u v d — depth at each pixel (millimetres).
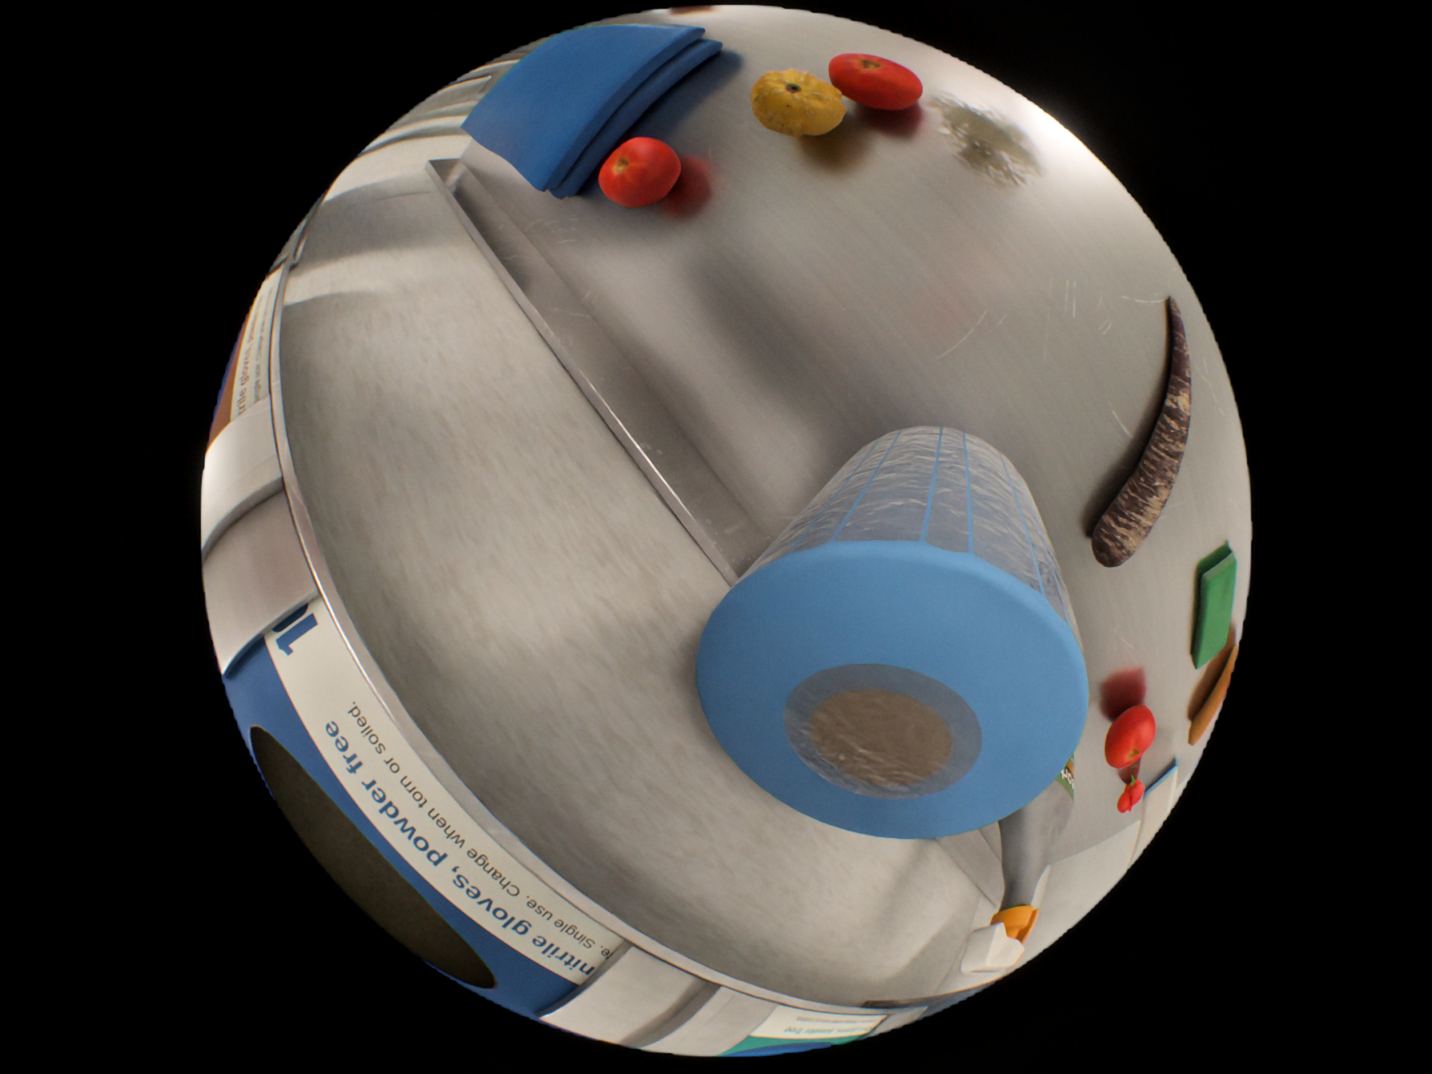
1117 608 240
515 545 237
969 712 128
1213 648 156
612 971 80
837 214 240
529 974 65
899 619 128
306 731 68
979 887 354
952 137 167
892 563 122
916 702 136
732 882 209
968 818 146
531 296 324
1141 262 129
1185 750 191
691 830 216
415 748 85
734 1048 61
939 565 116
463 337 273
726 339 319
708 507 345
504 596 218
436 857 79
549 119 230
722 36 170
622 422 326
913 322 251
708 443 365
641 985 80
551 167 256
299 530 82
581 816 183
